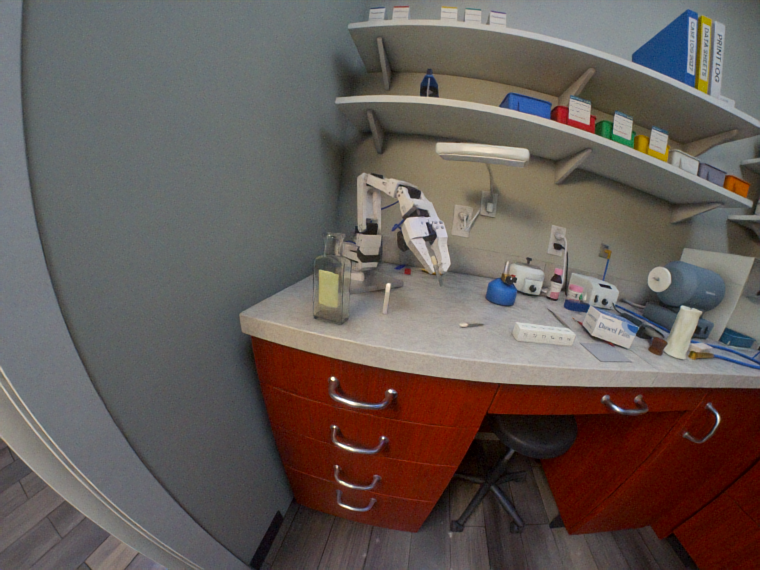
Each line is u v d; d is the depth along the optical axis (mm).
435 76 666
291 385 404
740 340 315
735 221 492
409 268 831
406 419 379
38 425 89
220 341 372
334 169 769
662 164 390
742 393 229
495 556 495
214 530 292
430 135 737
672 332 301
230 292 392
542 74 506
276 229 515
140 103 149
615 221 678
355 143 795
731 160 443
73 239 123
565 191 700
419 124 648
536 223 759
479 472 871
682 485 329
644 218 639
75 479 154
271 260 518
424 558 510
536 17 501
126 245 181
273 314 370
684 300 396
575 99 421
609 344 347
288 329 340
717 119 318
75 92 90
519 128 518
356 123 684
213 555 264
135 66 127
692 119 373
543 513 622
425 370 318
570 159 577
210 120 252
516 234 786
